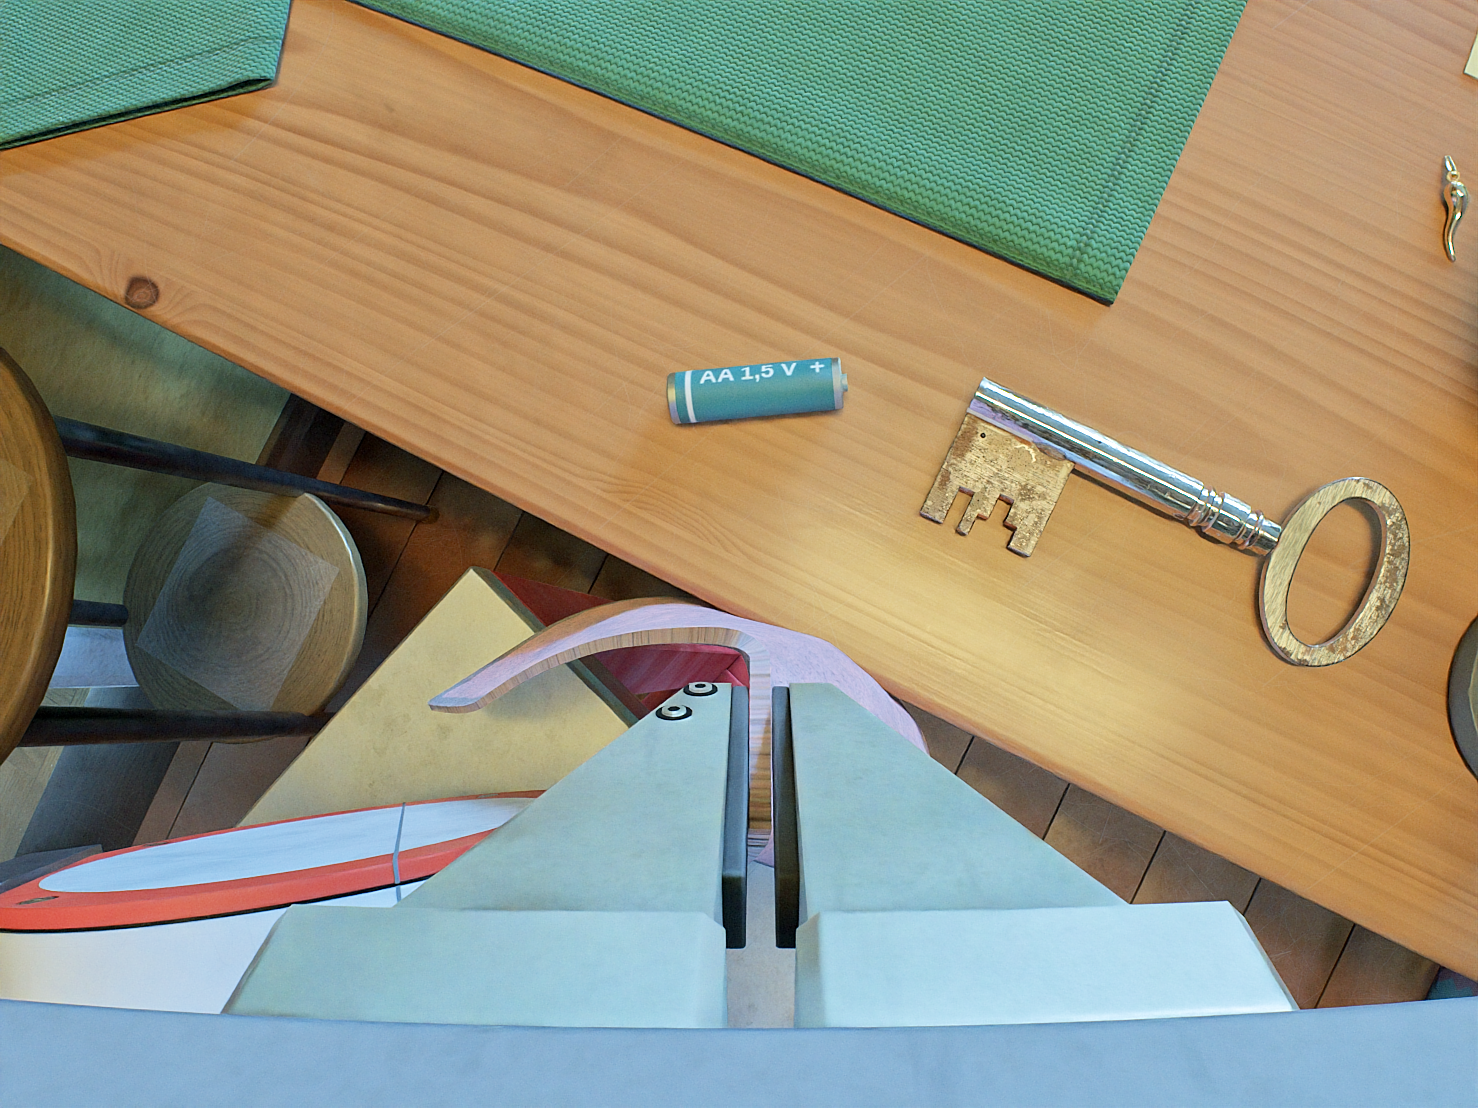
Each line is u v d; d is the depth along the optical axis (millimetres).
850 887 69
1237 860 252
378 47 309
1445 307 261
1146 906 61
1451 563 253
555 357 289
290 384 298
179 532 842
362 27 310
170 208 311
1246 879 949
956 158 277
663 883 70
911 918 61
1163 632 260
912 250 280
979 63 280
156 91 311
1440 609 252
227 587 831
